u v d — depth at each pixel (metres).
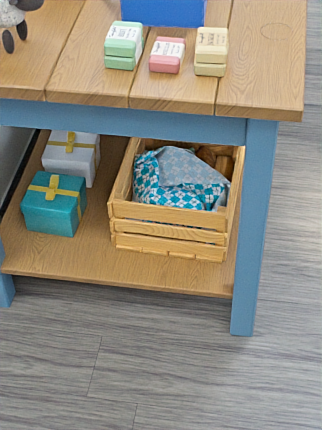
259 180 1.449
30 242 1.882
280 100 1.277
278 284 1.970
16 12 1.335
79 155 1.972
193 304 1.927
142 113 1.397
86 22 1.476
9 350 1.835
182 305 1.925
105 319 1.898
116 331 1.870
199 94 1.294
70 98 1.322
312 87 2.609
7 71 1.357
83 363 1.803
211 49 1.300
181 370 1.784
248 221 1.540
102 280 1.789
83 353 1.824
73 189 1.877
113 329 1.874
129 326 1.880
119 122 1.423
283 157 2.341
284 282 1.974
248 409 1.705
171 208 1.722
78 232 1.904
